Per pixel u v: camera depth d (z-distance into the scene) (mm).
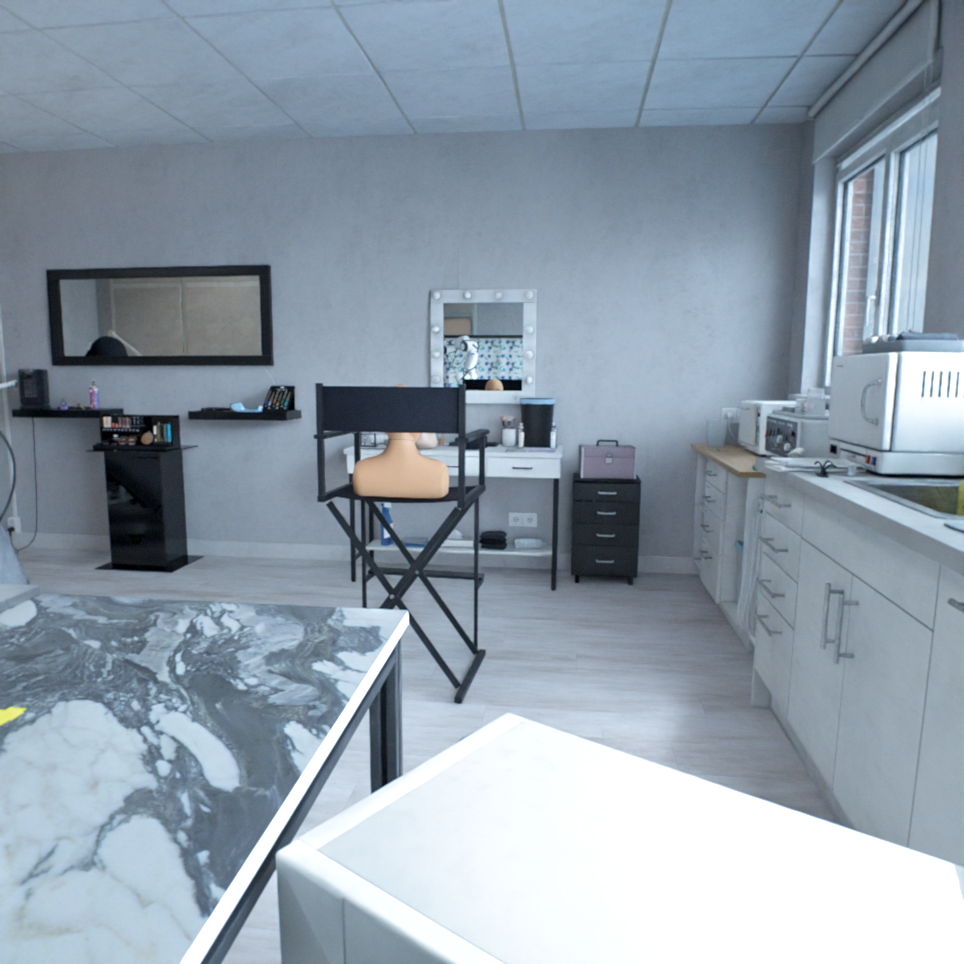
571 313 4267
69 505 4852
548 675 2904
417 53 3151
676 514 4360
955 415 1969
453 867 619
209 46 3077
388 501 2654
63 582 4115
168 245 4509
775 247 4075
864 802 1616
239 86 3517
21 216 4602
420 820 685
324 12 2783
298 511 4654
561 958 520
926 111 2768
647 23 2854
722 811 700
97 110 3825
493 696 2711
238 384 4582
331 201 4346
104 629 1123
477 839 657
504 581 4218
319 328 4466
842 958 518
